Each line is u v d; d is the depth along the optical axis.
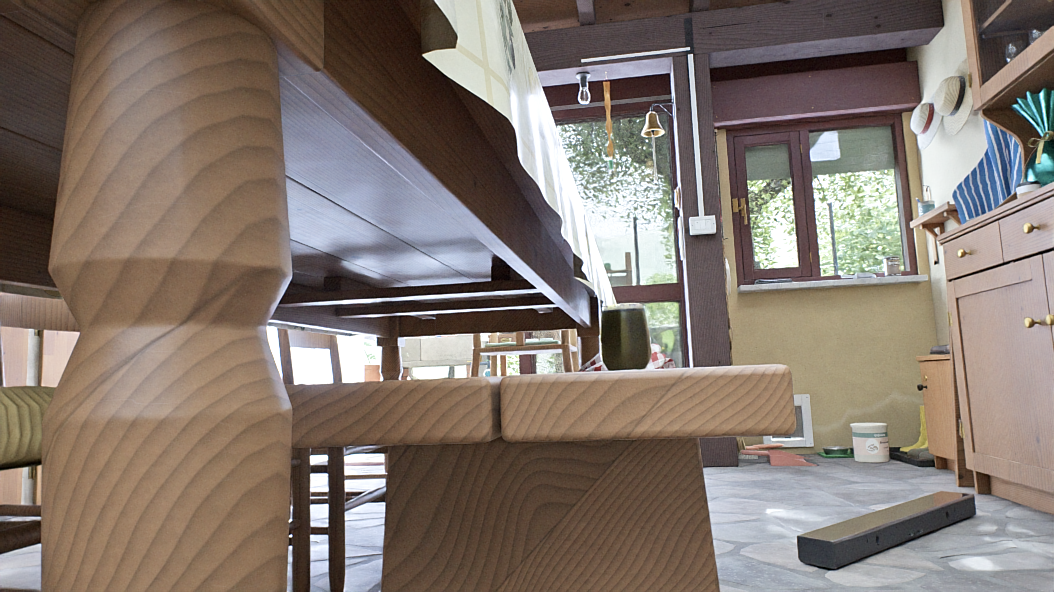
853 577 1.475
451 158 0.609
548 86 4.085
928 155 3.565
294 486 1.388
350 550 1.892
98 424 0.210
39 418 0.362
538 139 0.646
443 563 0.486
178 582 0.211
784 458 3.210
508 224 0.871
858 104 3.652
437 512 0.491
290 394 0.365
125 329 0.223
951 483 2.584
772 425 0.325
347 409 0.359
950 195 3.345
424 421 0.352
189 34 0.235
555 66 3.603
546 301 1.905
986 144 2.982
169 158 0.225
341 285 1.685
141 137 0.224
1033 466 1.965
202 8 0.238
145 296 0.221
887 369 3.610
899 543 1.714
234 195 0.235
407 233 1.243
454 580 0.484
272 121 0.259
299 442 0.362
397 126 0.471
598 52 3.572
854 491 2.487
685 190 3.421
